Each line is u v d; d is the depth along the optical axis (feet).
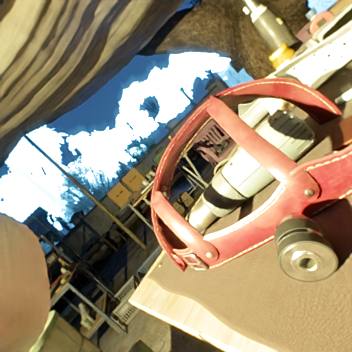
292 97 1.250
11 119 5.581
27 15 3.753
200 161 19.391
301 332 0.564
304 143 1.084
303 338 0.550
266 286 0.747
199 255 0.985
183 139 1.232
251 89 1.210
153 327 6.447
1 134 5.870
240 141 0.934
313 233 0.609
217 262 1.006
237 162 1.190
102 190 26.300
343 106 1.269
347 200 0.762
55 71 5.312
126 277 11.372
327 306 0.565
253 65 9.682
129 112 117.795
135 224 19.926
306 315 0.586
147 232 14.904
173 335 5.569
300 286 0.657
